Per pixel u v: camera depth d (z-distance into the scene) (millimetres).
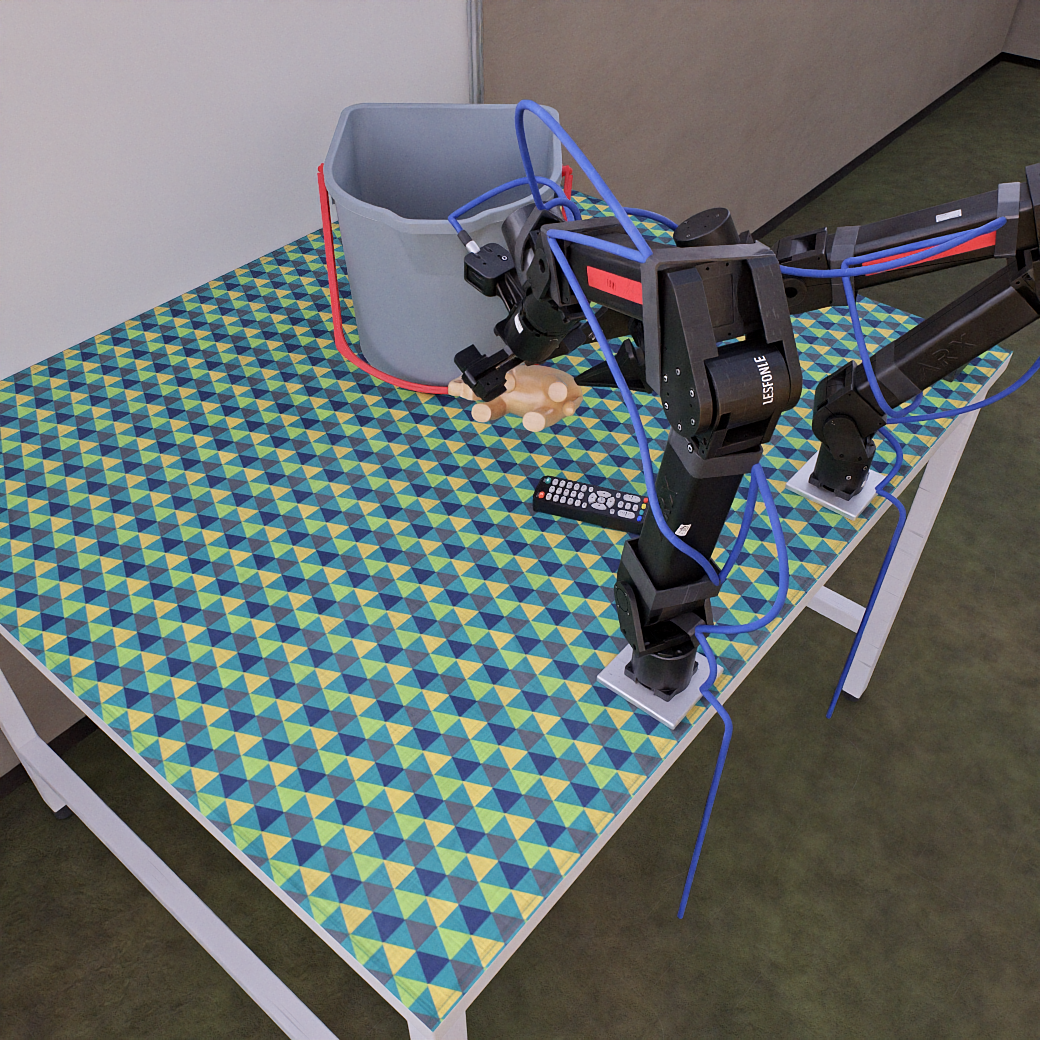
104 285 1409
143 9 1275
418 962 787
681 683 958
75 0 1206
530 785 904
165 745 932
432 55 1694
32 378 1357
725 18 2618
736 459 745
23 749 1614
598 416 1304
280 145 1534
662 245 787
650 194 2722
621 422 1295
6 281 1296
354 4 1523
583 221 874
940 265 965
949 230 941
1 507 1169
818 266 995
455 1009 768
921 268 972
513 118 1396
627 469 1226
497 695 976
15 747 1620
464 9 1703
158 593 1072
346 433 1274
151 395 1331
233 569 1098
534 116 1394
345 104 1596
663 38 2434
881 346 1427
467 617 1049
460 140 1414
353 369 1378
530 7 2013
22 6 1163
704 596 894
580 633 1034
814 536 1142
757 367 695
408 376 1336
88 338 1427
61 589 1075
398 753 927
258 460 1234
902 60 3741
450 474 1217
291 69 1488
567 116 2271
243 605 1060
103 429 1277
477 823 876
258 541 1130
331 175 1223
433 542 1131
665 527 798
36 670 1778
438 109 1389
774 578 1093
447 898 826
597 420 1297
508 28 1990
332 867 845
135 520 1154
